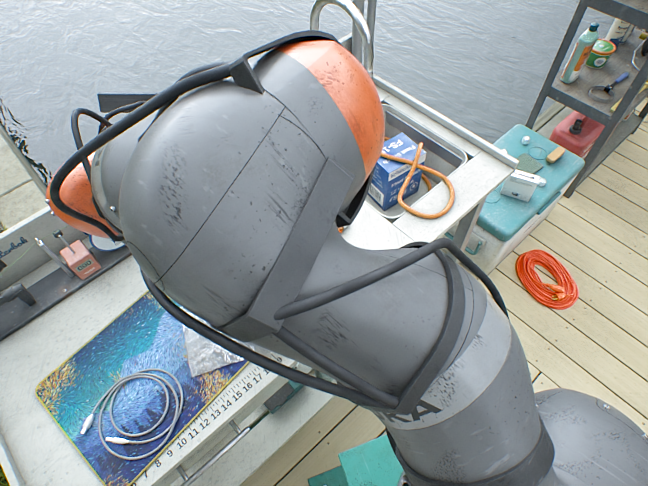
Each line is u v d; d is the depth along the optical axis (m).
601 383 1.716
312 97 0.270
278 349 0.293
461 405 0.306
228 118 0.252
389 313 0.284
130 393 0.859
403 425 0.328
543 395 0.439
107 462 0.791
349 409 1.696
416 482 0.356
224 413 0.834
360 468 0.765
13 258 0.974
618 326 1.838
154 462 0.791
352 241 1.040
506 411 0.311
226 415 0.832
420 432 0.322
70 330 0.943
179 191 0.241
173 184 0.242
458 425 0.310
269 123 0.255
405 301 0.291
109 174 0.410
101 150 0.434
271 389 0.966
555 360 1.766
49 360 0.907
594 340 1.804
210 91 0.263
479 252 1.857
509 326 0.338
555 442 0.380
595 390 1.694
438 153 1.253
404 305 0.289
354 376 0.277
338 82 0.285
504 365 0.313
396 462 0.768
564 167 1.834
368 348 0.286
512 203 1.741
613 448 0.370
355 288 0.262
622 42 2.089
